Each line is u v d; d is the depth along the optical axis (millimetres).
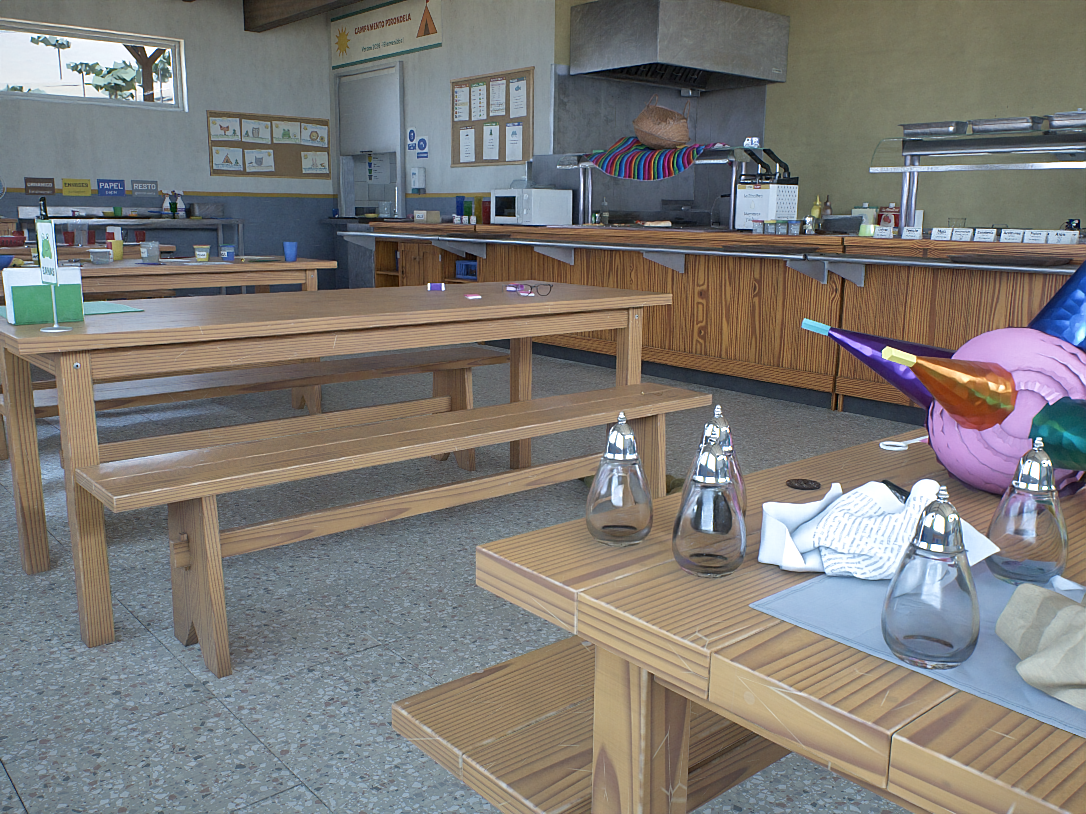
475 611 2462
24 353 1991
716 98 8275
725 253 4974
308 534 2316
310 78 9842
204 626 2117
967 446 910
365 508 2409
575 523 847
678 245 5657
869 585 710
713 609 667
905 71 6951
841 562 718
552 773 974
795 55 7628
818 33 7448
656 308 5871
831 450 4185
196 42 9053
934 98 6813
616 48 7035
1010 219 6517
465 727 1059
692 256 5602
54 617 2394
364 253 8525
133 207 8930
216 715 1942
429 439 2383
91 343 2073
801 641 618
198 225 9278
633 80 7768
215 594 2069
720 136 8293
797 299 5088
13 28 8182
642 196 8192
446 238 6865
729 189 8289
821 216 5784
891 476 1011
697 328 5642
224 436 3222
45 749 1812
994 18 6430
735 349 5446
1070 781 467
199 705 1980
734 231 5787
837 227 5529
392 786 1710
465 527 3113
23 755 1791
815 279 4888
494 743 1027
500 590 769
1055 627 573
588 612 688
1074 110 6126
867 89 7195
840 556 723
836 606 672
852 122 7323
